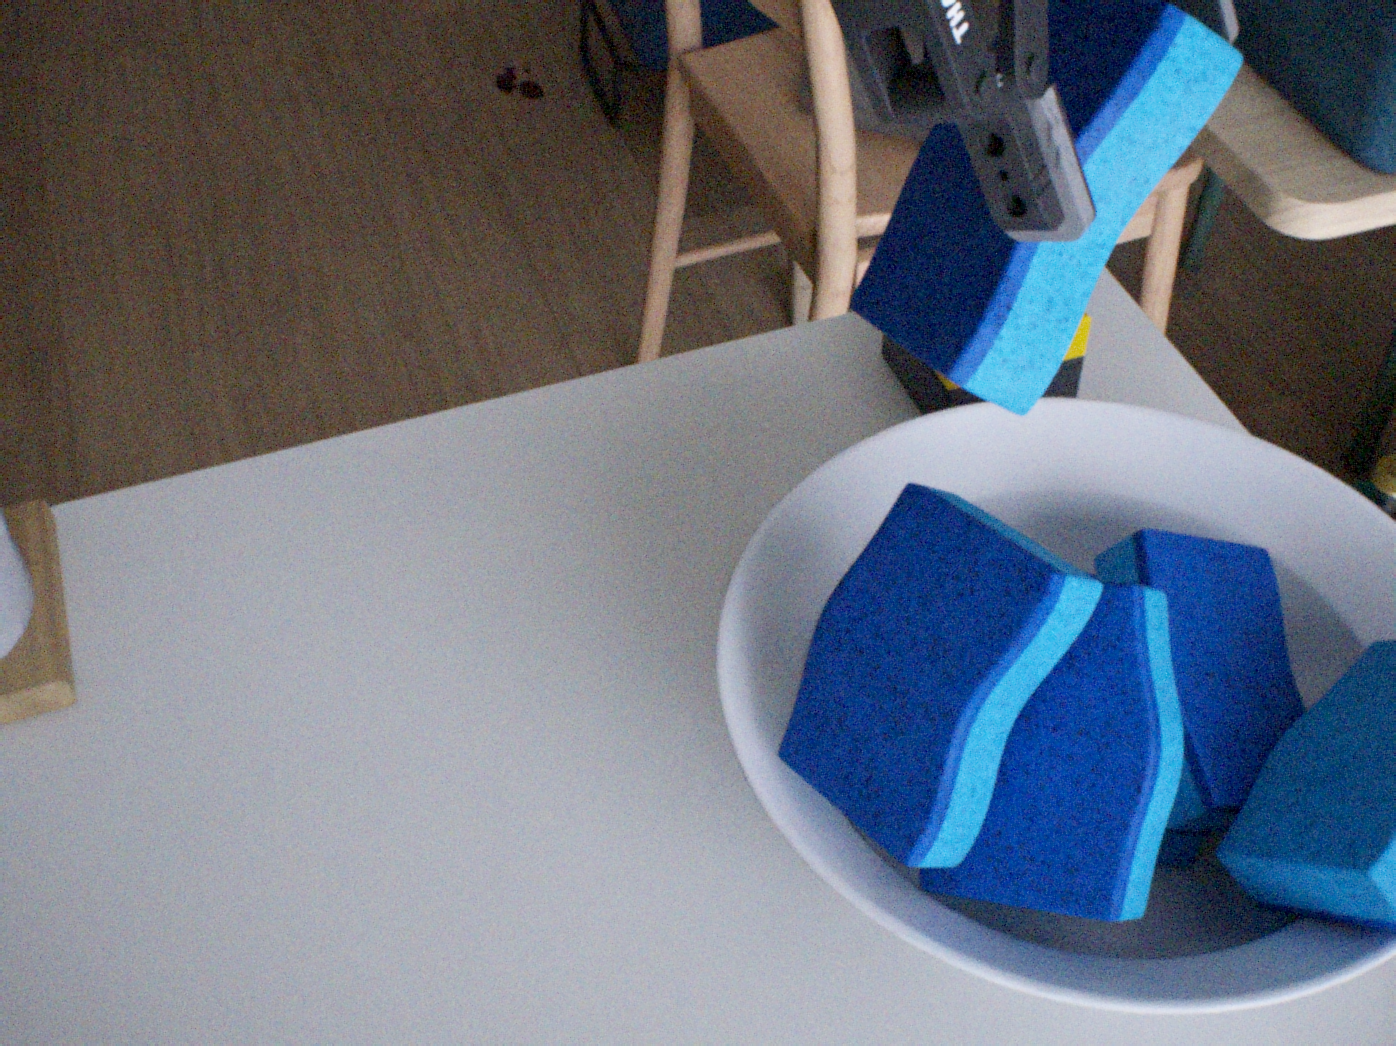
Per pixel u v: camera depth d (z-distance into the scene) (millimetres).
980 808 502
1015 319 399
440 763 632
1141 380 778
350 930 583
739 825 610
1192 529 639
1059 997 474
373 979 569
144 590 696
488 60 2472
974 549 492
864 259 1407
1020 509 650
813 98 1277
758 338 804
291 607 688
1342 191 938
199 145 2326
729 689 553
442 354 2001
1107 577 581
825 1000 561
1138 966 499
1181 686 546
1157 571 565
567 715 647
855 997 562
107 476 1863
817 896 589
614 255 2133
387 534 717
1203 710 547
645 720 644
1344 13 930
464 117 2364
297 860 603
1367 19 913
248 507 729
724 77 1570
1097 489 646
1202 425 639
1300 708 574
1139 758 486
